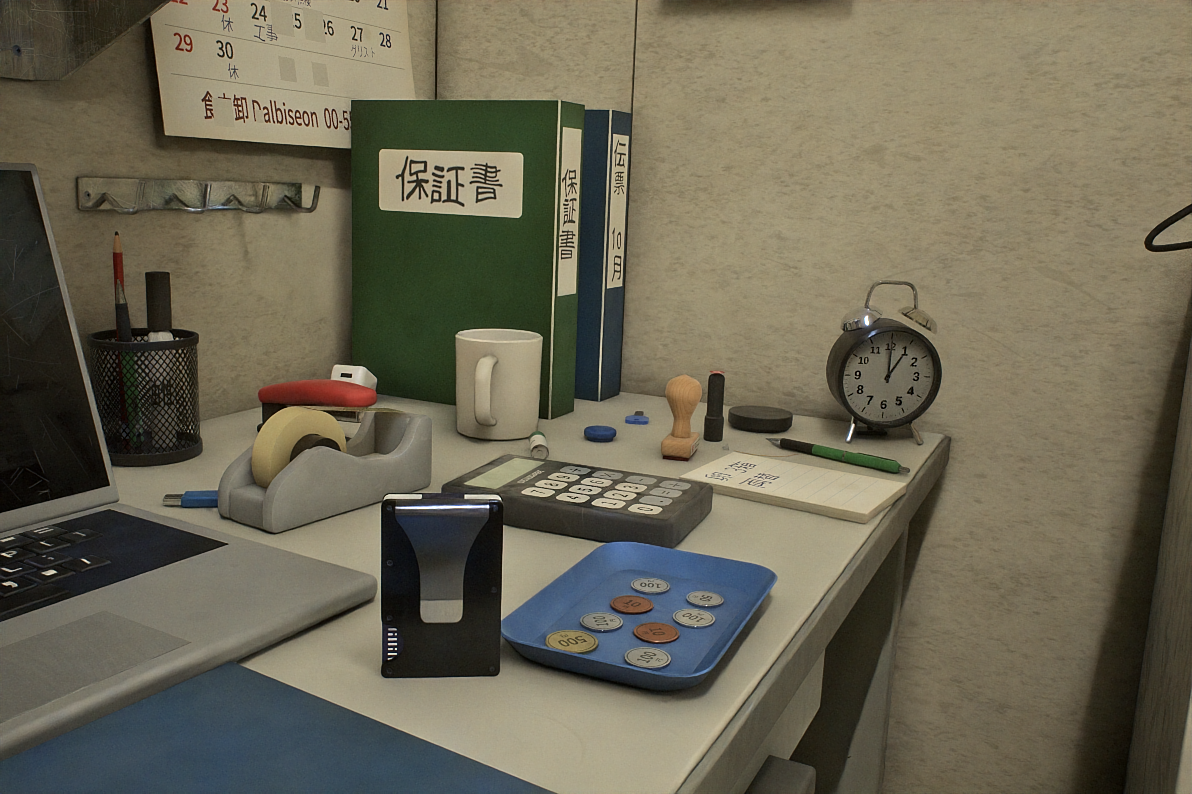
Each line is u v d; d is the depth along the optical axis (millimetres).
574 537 692
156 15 877
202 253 967
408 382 1100
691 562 623
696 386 895
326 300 1129
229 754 393
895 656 1117
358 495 728
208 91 926
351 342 1175
